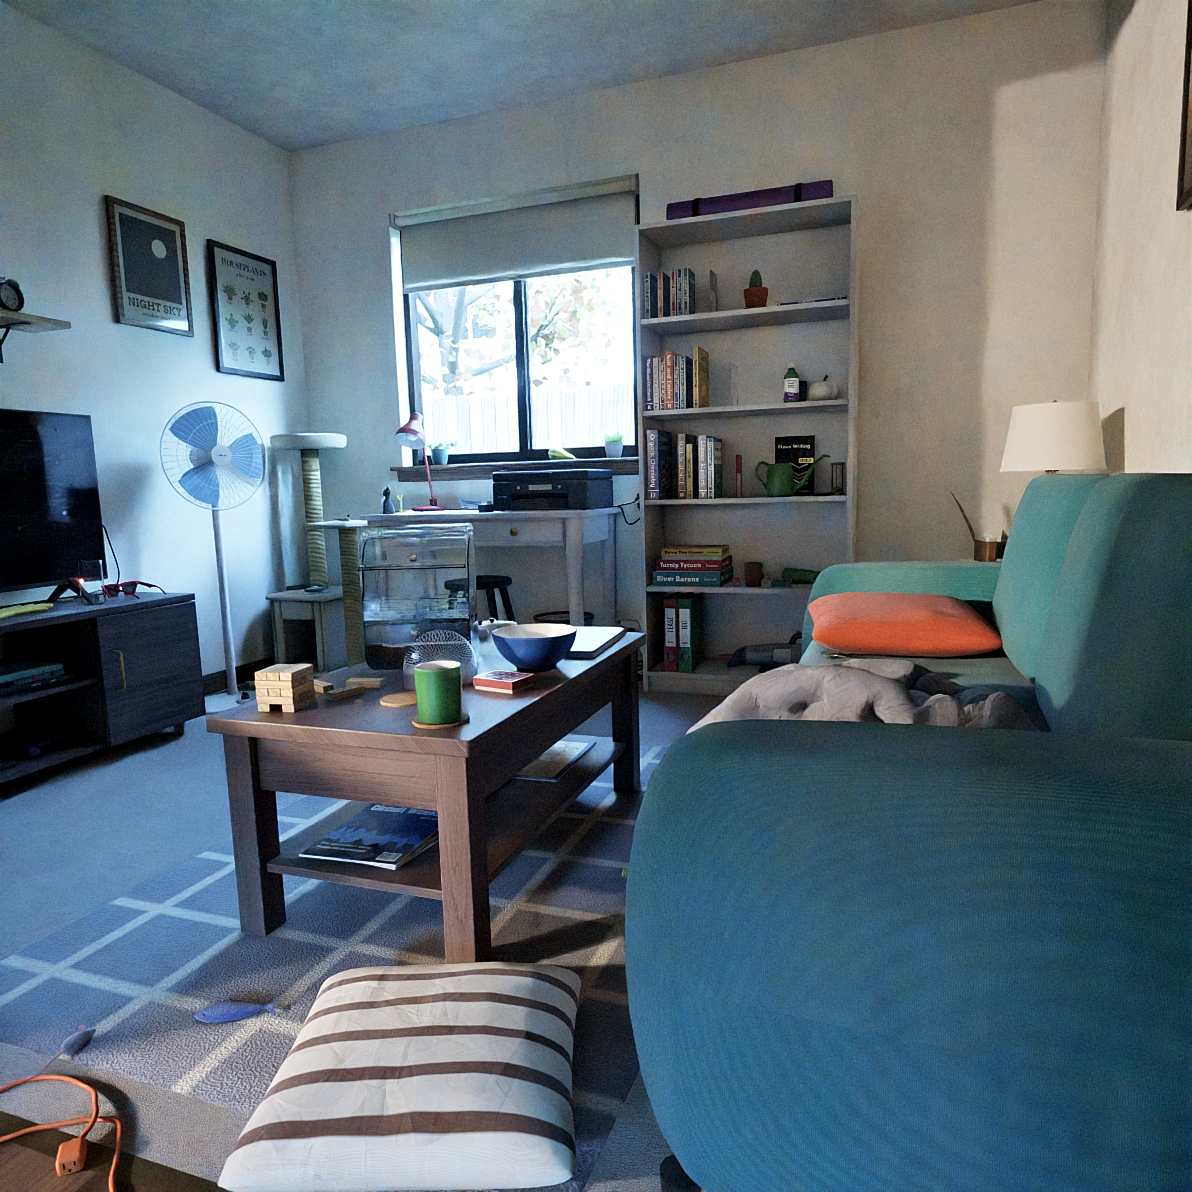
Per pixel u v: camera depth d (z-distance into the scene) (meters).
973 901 0.704
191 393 3.457
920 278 3.116
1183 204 1.895
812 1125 0.785
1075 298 2.956
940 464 3.180
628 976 0.882
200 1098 1.173
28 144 2.797
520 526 3.296
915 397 3.178
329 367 4.051
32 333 2.823
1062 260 2.953
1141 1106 0.678
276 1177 0.947
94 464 2.843
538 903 1.685
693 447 3.227
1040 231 2.964
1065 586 1.280
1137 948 0.665
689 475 3.228
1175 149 2.049
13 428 2.582
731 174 3.294
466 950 1.428
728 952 0.793
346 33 2.951
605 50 3.116
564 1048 1.127
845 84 3.112
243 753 1.539
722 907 0.790
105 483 3.093
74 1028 1.329
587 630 2.229
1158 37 2.213
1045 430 2.408
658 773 0.841
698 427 3.444
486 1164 0.949
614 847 1.935
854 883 0.739
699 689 3.326
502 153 3.603
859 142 3.122
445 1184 0.955
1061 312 2.976
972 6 2.893
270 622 3.918
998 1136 0.722
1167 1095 0.670
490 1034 1.103
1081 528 1.280
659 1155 1.052
